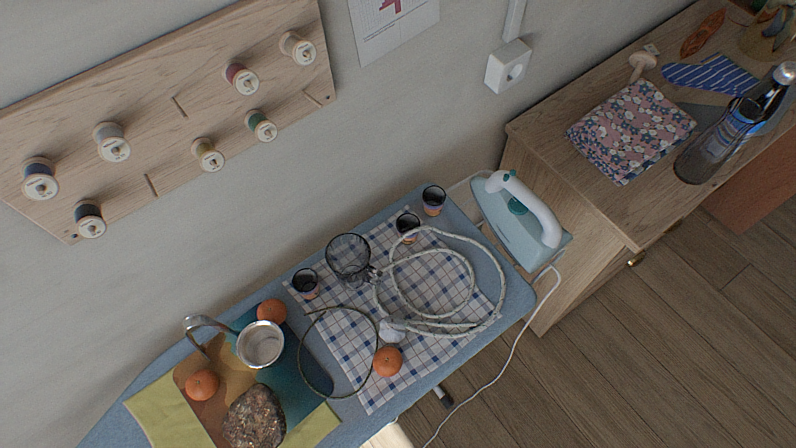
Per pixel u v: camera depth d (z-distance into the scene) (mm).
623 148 1069
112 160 496
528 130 1154
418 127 947
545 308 1575
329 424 828
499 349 1739
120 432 826
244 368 869
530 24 925
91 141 521
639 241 1017
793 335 1754
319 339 896
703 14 1333
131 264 725
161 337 928
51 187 477
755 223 1964
